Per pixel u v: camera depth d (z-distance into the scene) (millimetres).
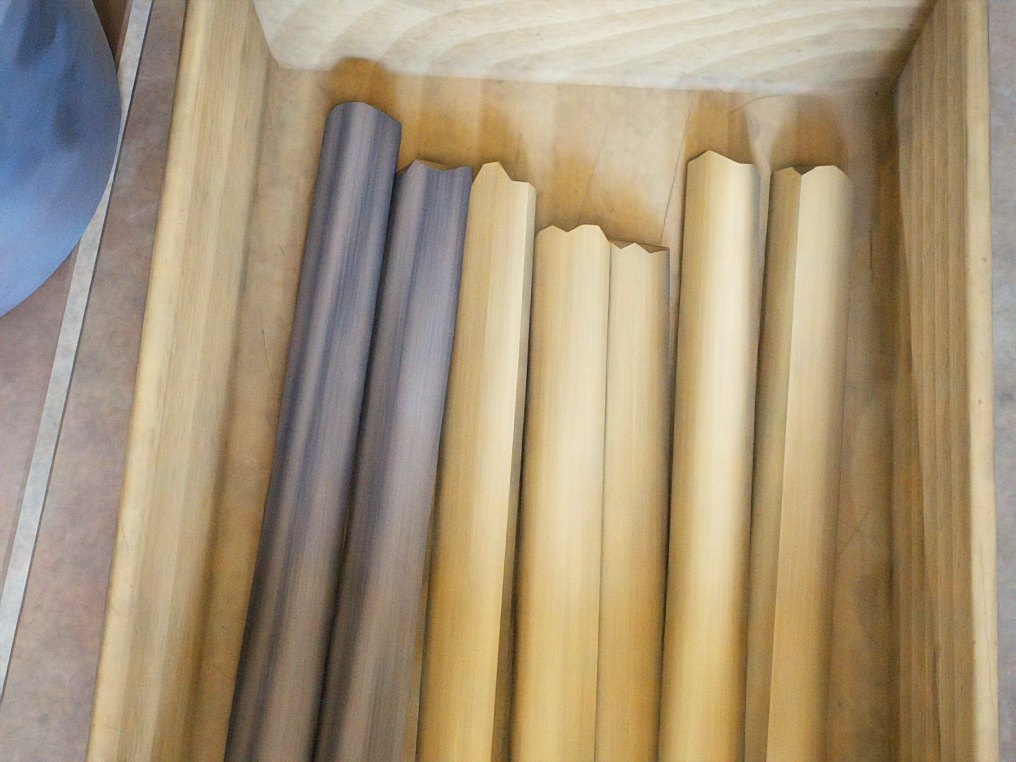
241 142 439
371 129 457
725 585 417
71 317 464
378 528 426
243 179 445
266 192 465
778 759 409
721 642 412
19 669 436
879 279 455
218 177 413
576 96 471
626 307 442
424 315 441
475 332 440
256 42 451
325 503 430
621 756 410
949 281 386
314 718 419
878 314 452
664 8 431
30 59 380
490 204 450
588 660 415
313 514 428
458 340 443
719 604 415
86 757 343
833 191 450
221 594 434
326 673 423
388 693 415
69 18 405
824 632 420
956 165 386
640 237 459
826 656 419
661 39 448
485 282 443
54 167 422
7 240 422
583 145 467
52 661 437
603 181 464
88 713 433
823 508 427
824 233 447
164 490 375
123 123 480
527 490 431
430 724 415
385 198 456
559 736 409
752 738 415
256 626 421
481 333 439
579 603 418
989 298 367
